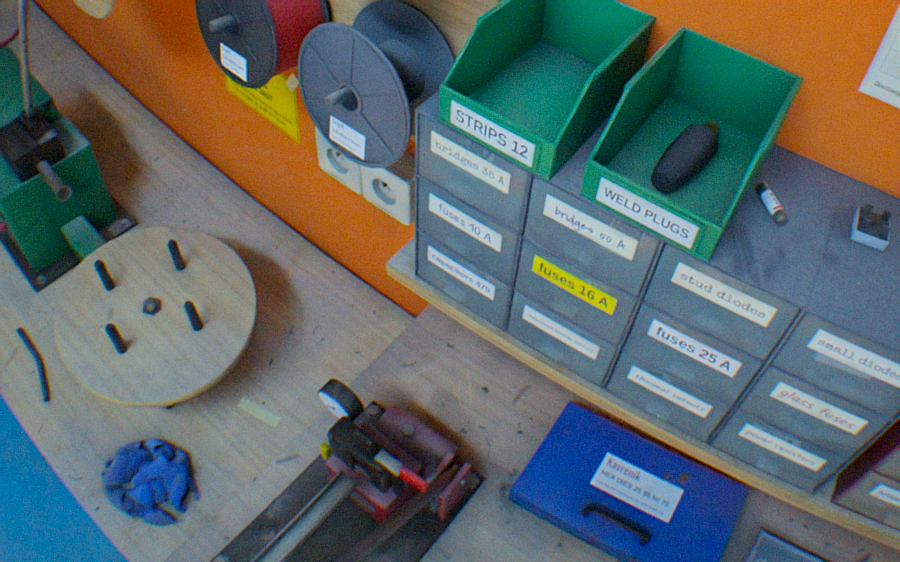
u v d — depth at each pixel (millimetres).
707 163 500
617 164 514
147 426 797
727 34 557
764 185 498
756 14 535
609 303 517
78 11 1448
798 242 463
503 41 581
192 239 952
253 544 625
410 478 595
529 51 629
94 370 733
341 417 660
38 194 929
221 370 779
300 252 1122
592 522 683
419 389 859
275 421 850
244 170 1209
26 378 804
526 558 668
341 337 992
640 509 700
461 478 672
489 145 514
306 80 709
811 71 526
